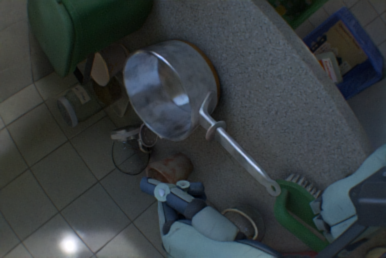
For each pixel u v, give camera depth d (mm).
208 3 353
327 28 1003
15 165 602
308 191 389
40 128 676
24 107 671
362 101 863
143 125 591
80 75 461
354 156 321
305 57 312
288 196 392
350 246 185
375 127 625
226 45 376
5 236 514
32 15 364
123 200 720
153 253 696
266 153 439
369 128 653
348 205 165
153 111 504
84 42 351
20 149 625
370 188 104
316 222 220
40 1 312
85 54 390
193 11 378
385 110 645
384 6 763
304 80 321
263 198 508
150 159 755
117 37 430
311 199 374
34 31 392
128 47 539
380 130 587
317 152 364
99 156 736
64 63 354
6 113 635
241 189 541
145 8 411
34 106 688
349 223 165
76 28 306
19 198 576
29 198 591
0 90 590
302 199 385
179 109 518
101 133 764
